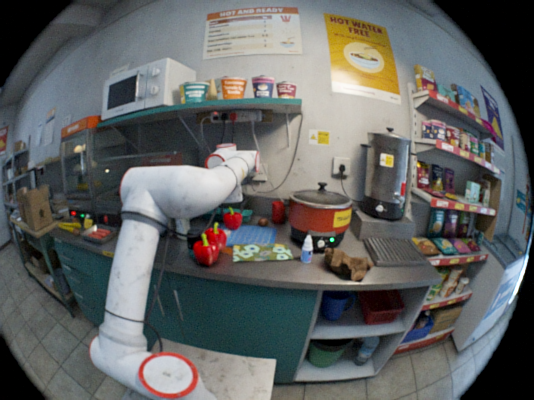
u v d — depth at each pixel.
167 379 0.283
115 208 0.986
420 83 0.729
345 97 1.001
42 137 1.494
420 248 0.904
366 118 1.014
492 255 0.664
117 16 0.941
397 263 0.718
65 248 0.962
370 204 0.953
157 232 0.464
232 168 0.578
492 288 0.559
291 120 1.103
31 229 1.019
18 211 1.240
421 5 0.370
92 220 1.082
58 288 1.146
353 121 1.036
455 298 0.852
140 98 0.854
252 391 0.437
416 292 0.751
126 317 0.355
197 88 0.848
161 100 0.848
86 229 0.940
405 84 0.875
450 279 0.875
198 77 1.102
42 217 1.060
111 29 1.002
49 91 1.293
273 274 0.734
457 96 0.660
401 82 0.879
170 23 0.977
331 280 0.687
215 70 1.074
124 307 0.360
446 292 0.891
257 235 1.020
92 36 1.027
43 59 0.961
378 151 0.857
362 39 0.836
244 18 0.916
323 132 1.089
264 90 0.803
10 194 1.798
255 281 0.718
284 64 1.002
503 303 0.459
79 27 0.745
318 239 0.846
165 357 0.334
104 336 0.315
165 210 0.457
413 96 0.829
